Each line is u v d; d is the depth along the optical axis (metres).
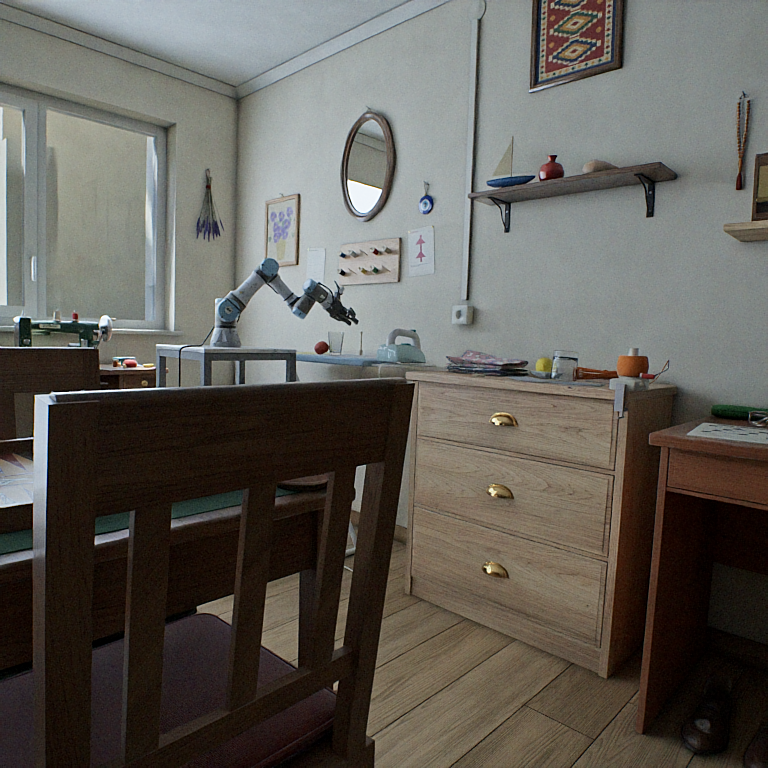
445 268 2.452
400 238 2.614
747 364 1.688
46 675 0.414
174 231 3.279
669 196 1.821
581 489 1.653
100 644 0.924
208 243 3.434
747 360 1.688
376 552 0.672
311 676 0.648
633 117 1.887
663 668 1.455
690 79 1.759
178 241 3.297
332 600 0.649
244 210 3.483
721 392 1.740
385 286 2.698
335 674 0.676
